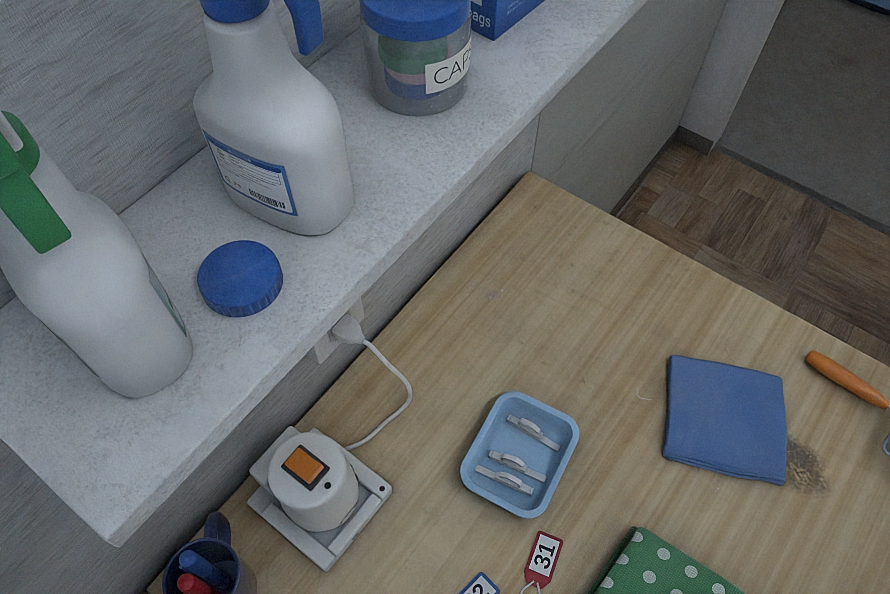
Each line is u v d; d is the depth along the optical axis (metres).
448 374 0.911
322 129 0.392
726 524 0.809
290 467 0.682
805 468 0.846
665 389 0.903
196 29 0.440
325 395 0.893
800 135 2.193
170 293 0.432
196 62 0.454
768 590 0.770
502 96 0.531
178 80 0.450
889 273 1.907
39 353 0.408
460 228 1.027
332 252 0.450
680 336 0.945
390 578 0.774
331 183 0.423
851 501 0.825
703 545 0.796
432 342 0.937
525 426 0.859
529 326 0.952
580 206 1.067
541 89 0.536
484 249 1.021
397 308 0.986
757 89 2.307
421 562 0.784
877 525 0.809
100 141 0.424
